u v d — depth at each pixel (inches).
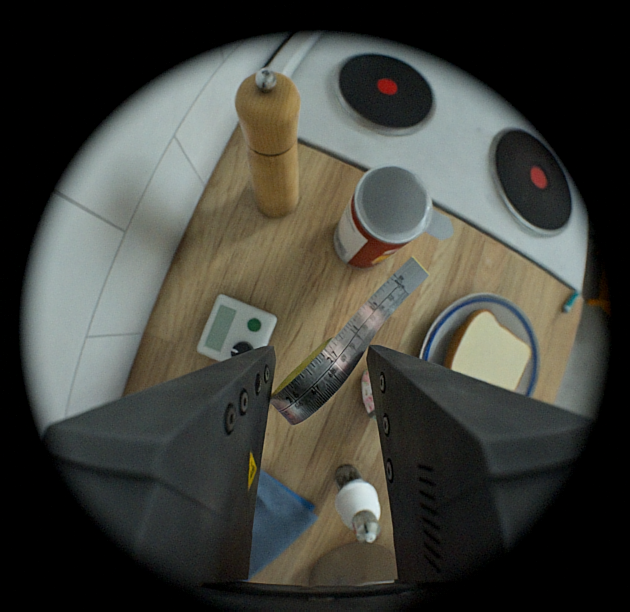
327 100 12.73
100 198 6.54
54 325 6.54
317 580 11.86
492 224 13.76
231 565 2.27
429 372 2.83
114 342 9.98
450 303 13.64
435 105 13.18
